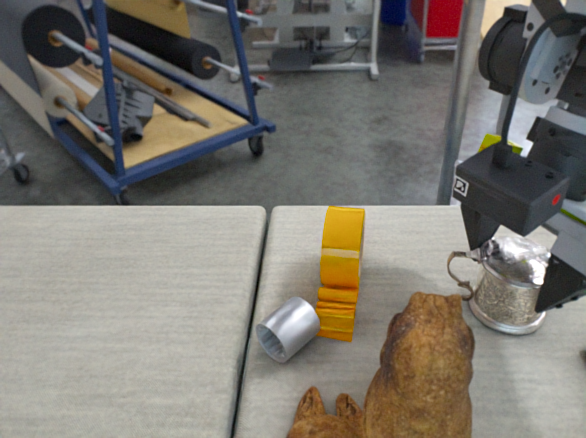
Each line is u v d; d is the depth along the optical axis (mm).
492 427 390
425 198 2189
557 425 389
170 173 2435
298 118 2924
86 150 2665
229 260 565
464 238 586
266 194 2253
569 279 383
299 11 5083
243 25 2122
